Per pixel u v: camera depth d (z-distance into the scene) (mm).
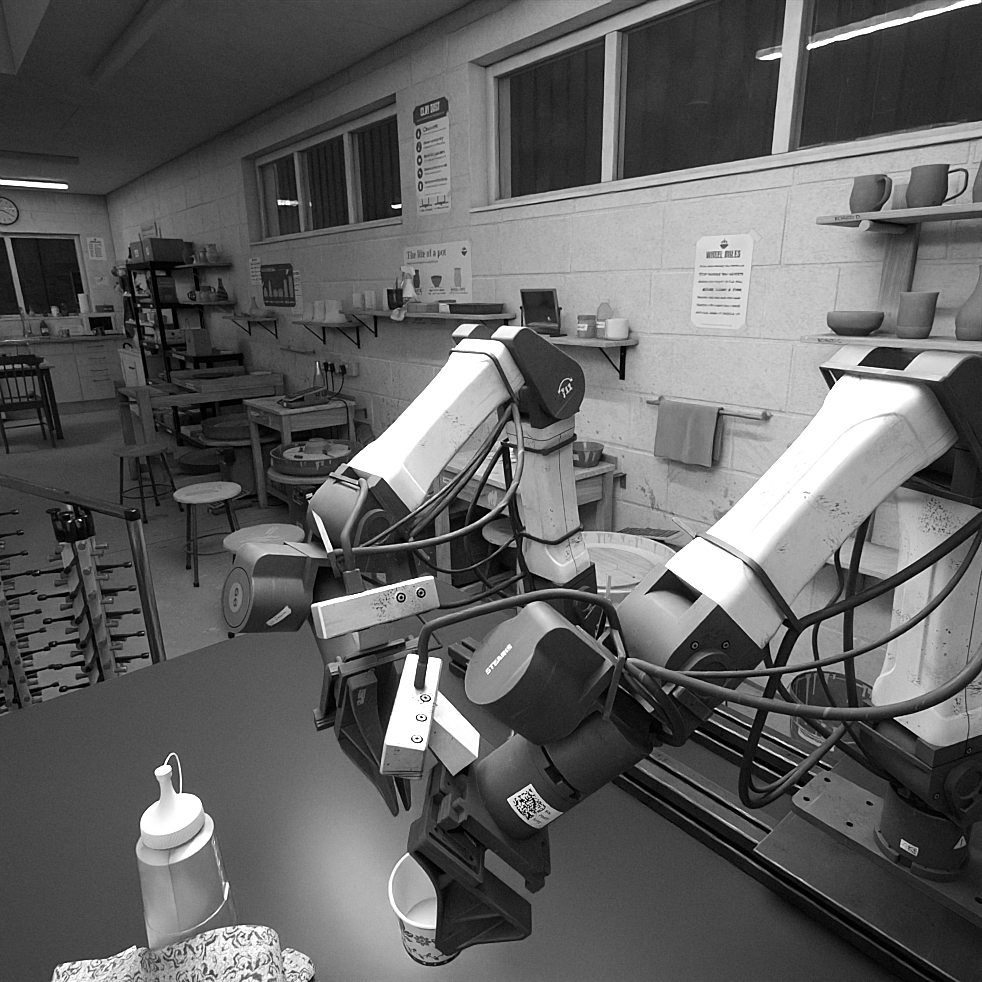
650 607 425
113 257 8571
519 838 428
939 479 472
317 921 577
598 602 415
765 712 428
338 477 599
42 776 755
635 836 661
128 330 8070
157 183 6663
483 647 412
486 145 3106
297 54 3465
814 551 412
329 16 2989
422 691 429
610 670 388
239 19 3007
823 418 430
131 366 7493
